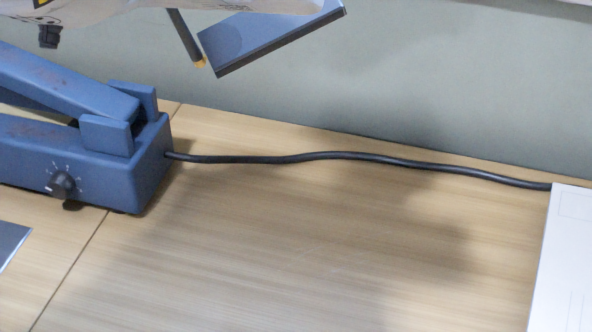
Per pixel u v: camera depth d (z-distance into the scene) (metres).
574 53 0.740
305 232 0.760
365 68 0.824
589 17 0.714
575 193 0.740
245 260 0.738
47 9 0.354
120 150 0.739
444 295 0.702
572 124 0.786
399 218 0.768
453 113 0.823
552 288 0.663
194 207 0.787
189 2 0.460
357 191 0.795
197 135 0.862
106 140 0.737
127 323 0.691
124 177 0.743
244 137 0.857
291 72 0.855
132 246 0.754
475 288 0.706
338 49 0.820
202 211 0.783
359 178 0.808
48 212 0.788
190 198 0.796
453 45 0.776
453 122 0.830
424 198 0.786
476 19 0.752
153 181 0.784
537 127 0.801
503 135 0.820
